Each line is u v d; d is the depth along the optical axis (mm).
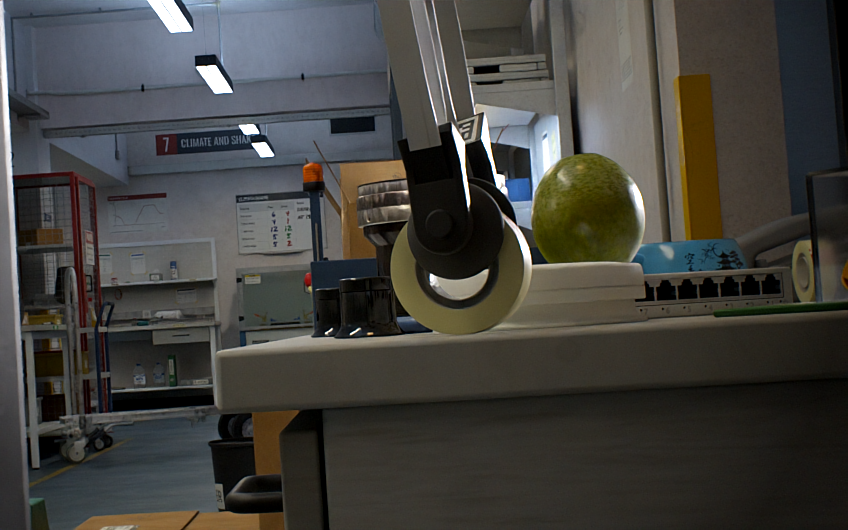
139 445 12860
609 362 726
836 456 738
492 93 5738
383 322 940
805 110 4303
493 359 729
